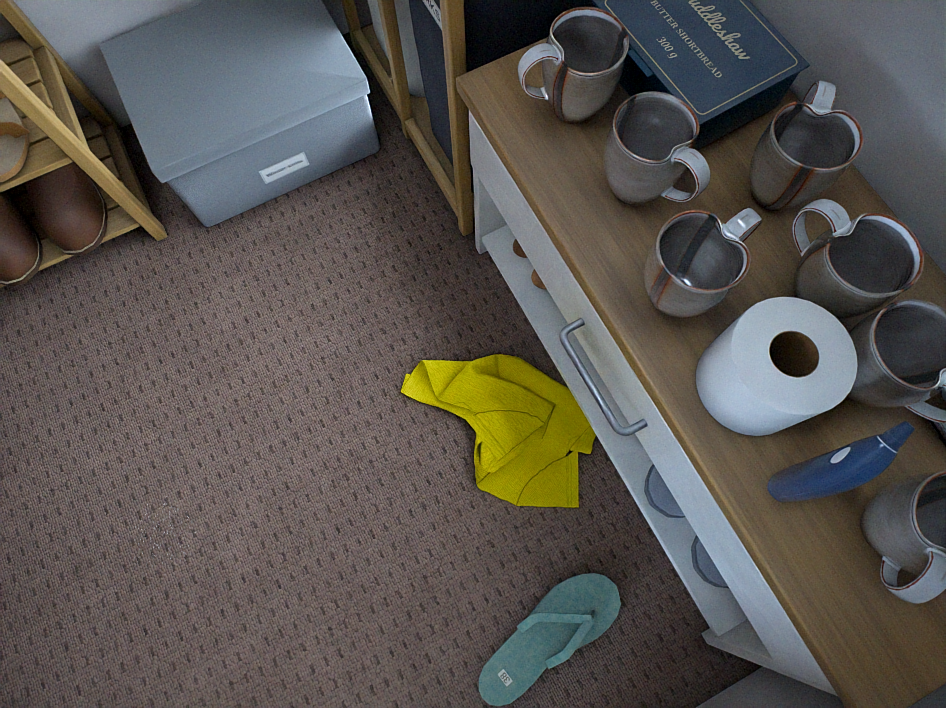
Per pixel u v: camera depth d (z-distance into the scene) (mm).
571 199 720
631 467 1002
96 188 1163
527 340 1143
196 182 1104
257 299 1178
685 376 652
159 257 1210
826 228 702
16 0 1008
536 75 774
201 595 1019
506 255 1121
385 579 1021
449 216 1225
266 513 1057
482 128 770
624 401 756
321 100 1071
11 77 823
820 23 695
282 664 985
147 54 1105
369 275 1189
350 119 1151
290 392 1121
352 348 1145
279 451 1089
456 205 1165
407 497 1061
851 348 553
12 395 1130
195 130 1054
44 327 1169
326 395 1118
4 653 998
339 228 1221
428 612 1005
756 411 562
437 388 1109
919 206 687
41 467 1089
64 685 982
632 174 634
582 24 689
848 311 600
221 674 983
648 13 716
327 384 1125
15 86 828
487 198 1023
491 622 998
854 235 627
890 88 655
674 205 715
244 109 1065
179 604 1016
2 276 1089
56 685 983
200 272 1198
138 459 1090
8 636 1006
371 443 1090
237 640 997
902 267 598
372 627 999
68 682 984
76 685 982
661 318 673
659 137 689
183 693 976
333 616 1006
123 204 1095
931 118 629
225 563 1034
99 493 1073
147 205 1193
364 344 1147
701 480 646
